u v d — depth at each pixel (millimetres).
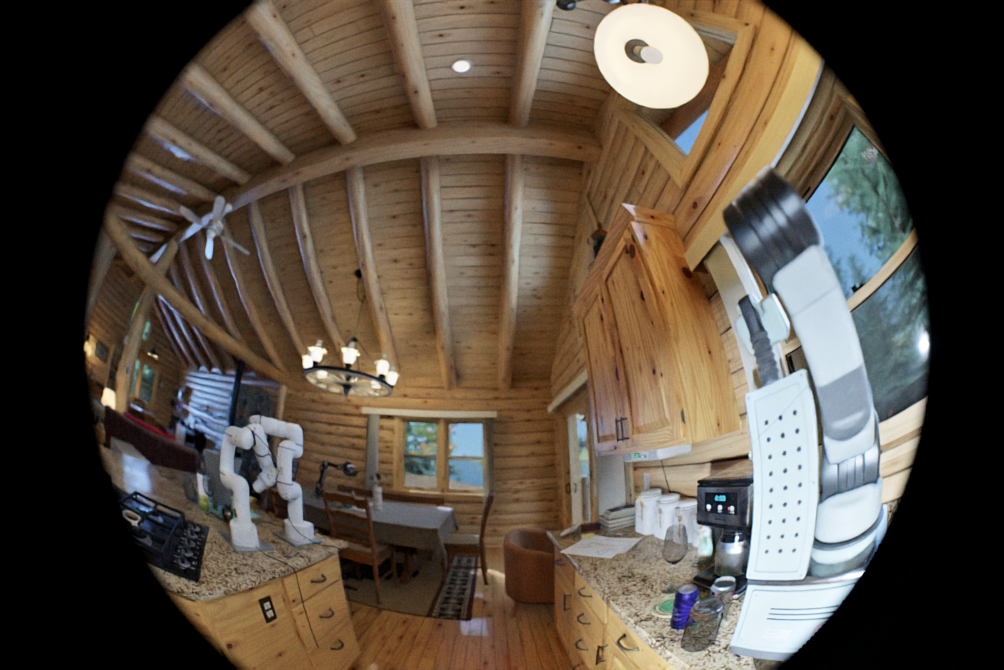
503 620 1275
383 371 2678
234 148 1206
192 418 3157
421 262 3045
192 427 3032
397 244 2870
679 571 538
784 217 126
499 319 3631
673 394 842
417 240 2867
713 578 368
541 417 4105
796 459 172
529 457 3848
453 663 703
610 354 1413
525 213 2758
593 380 1666
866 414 76
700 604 236
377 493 2392
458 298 3393
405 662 627
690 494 998
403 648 770
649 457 1056
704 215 932
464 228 2829
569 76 1380
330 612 554
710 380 823
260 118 1060
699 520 503
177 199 1172
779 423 215
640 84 459
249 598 226
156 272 904
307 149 1866
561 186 2567
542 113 1913
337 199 2407
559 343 3797
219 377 3763
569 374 3313
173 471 544
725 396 799
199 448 2761
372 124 1827
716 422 756
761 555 160
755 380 616
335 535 1537
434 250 2779
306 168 1715
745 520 342
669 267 1034
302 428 3683
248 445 655
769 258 158
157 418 2283
